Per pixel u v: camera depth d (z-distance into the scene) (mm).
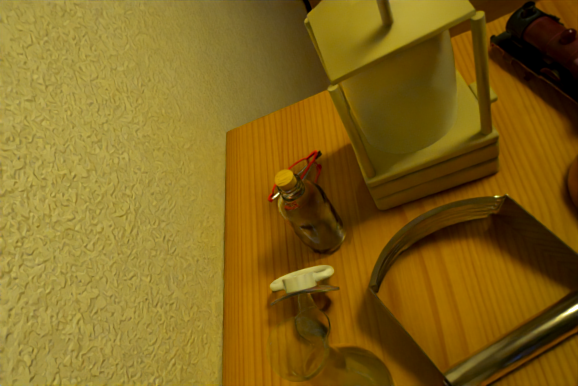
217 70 580
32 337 229
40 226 253
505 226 306
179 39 497
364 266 353
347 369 322
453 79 285
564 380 250
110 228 307
